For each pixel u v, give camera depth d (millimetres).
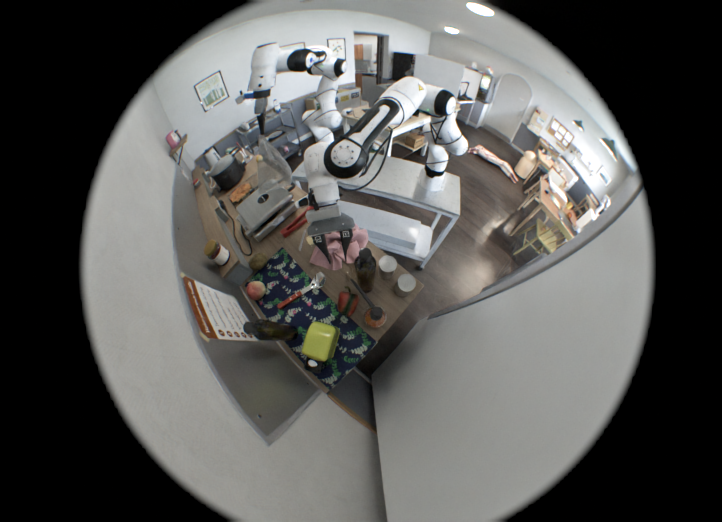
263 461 119
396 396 555
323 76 537
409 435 282
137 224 156
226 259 576
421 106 414
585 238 156
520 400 136
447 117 491
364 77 3235
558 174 1434
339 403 526
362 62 3088
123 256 92
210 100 898
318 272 680
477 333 430
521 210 2068
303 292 670
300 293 663
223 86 875
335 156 337
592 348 66
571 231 1055
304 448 214
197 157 1368
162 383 81
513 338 263
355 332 623
